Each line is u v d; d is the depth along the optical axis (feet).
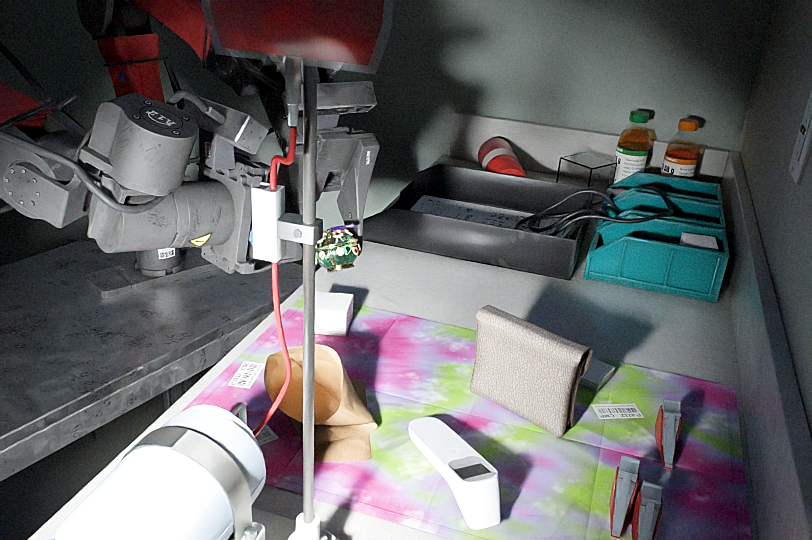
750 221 3.604
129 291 3.464
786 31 3.897
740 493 2.324
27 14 6.136
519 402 2.584
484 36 5.011
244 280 3.641
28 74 2.042
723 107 4.703
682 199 4.058
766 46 4.483
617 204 4.186
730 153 4.703
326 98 2.380
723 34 4.540
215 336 3.224
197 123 2.095
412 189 4.636
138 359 2.967
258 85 2.732
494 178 4.433
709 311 3.439
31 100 2.017
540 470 2.368
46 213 1.913
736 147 4.772
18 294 3.382
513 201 4.452
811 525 1.756
